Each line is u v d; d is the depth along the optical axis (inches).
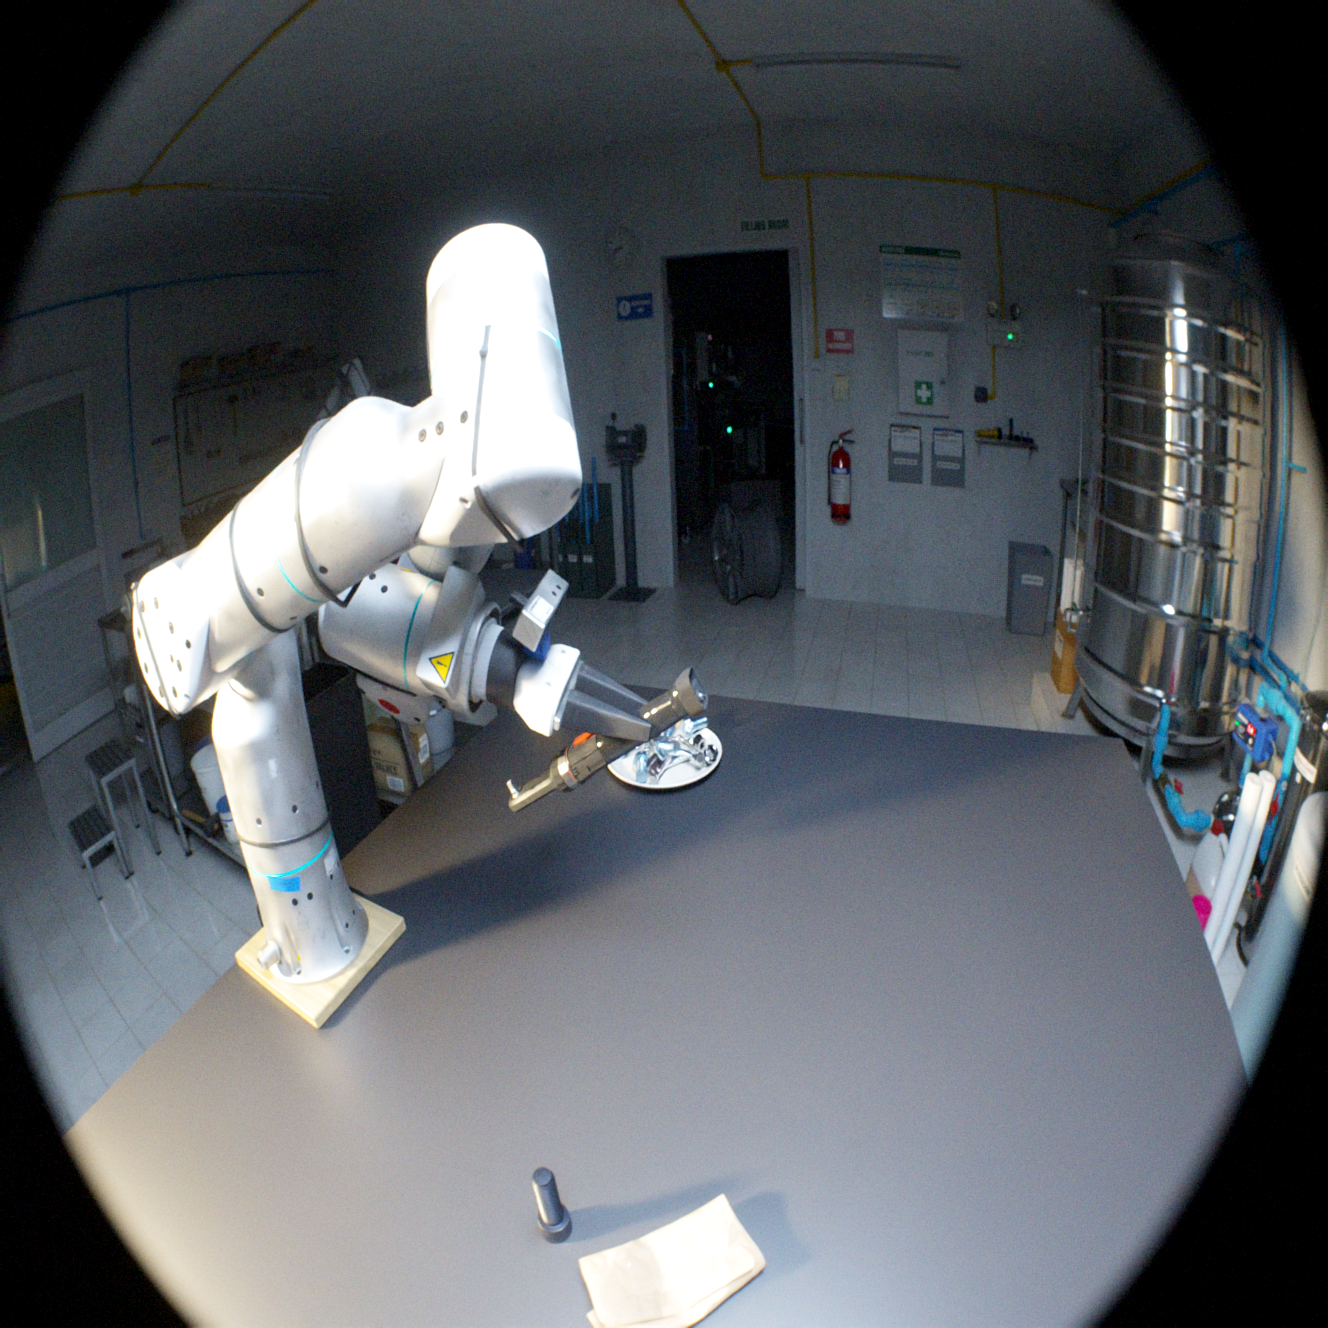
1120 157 107.77
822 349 164.19
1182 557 63.87
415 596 24.57
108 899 75.63
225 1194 15.87
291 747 24.56
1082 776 36.14
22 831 86.56
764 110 142.57
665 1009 26.00
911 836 34.25
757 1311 14.37
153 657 19.10
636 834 37.07
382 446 16.22
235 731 22.90
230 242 163.31
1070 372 137.12
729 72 119.01
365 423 16.34
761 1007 25.59
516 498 16.25
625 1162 19.72
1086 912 26.03
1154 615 69.27
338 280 217.86
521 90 122.39
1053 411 142.31
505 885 33.59
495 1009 26.18
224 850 79.16
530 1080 22.95
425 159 153.97
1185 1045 17.03
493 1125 21.03
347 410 16.58
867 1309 13.64
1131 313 63.55
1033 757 39.16
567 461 16.18
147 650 19.22
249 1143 18.26
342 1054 23.22
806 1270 15.34
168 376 154.82
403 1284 14.86
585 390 193.53
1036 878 29.18
